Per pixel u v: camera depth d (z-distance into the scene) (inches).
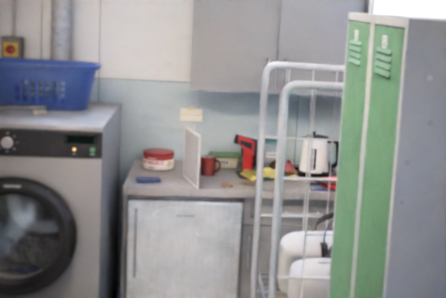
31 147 123.42
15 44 151.49
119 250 163.93
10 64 133.32
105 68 157.40
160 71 159.10
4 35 153.52
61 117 131.29
